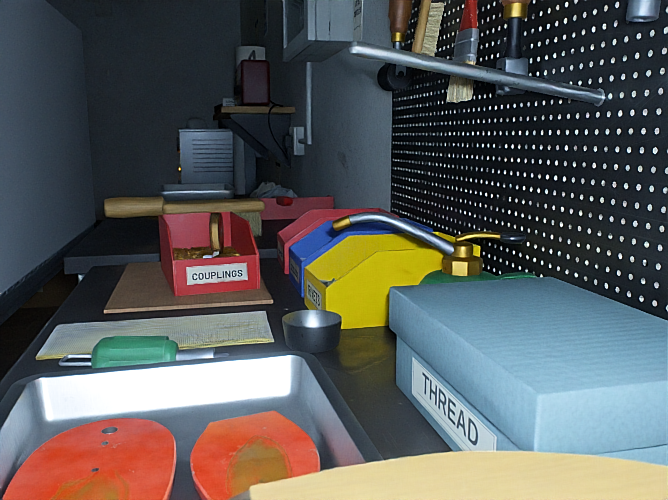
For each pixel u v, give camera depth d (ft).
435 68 1.402
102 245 3.471
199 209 3.613
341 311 1.936
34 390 1.251
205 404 1.345
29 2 4.226
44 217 4.389
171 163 13.554
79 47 5.883
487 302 1.334
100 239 3.675
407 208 2.935
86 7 12.640
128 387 1.306
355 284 1.932
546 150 1.754
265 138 6.987
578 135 1.605
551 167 1.733
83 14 12.651
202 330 1.920
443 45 2.435
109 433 1.240
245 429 1.200
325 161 5.213
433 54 2.430
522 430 0.905
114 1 12.733
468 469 0.508
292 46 4.569
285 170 7.558
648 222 1.369
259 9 9.582
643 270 1.391
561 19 1.656
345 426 1.048
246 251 2.551
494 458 0.523
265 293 2.333
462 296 1.384
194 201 3.695
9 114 3.697
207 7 13.143
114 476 1.035
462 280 1.640
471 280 1.639
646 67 1.355
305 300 2.225
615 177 1.470
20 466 1.095
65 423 1.272
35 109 4.268
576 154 1.617
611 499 0.459
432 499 0.470
